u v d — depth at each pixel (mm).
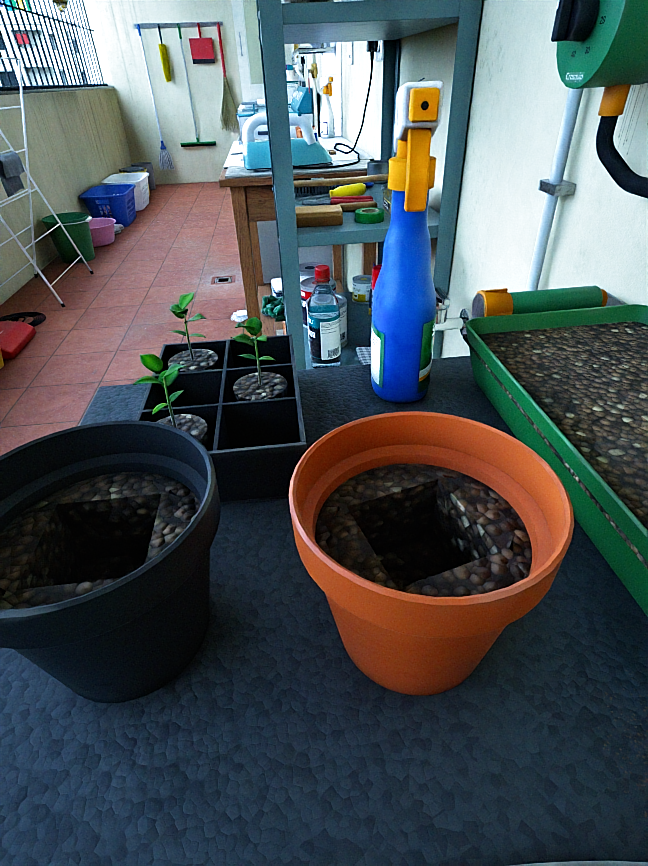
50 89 3922
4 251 3015
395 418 241
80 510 236
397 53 1296
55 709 226
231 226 4319
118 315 2731
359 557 200
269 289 2570
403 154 340
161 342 2428
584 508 284
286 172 909
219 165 6164
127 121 5811
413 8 799
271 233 2570
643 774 198
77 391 2063
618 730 211
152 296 2959
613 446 300
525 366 385
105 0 5211
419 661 194
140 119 5813
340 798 194
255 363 451
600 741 208
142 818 192
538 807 190
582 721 214
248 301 1729
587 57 451
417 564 246
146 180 5120
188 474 240
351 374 469
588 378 367
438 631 163
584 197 589
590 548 290
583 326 440
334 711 220
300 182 1258
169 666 224
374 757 205
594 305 522
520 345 415
